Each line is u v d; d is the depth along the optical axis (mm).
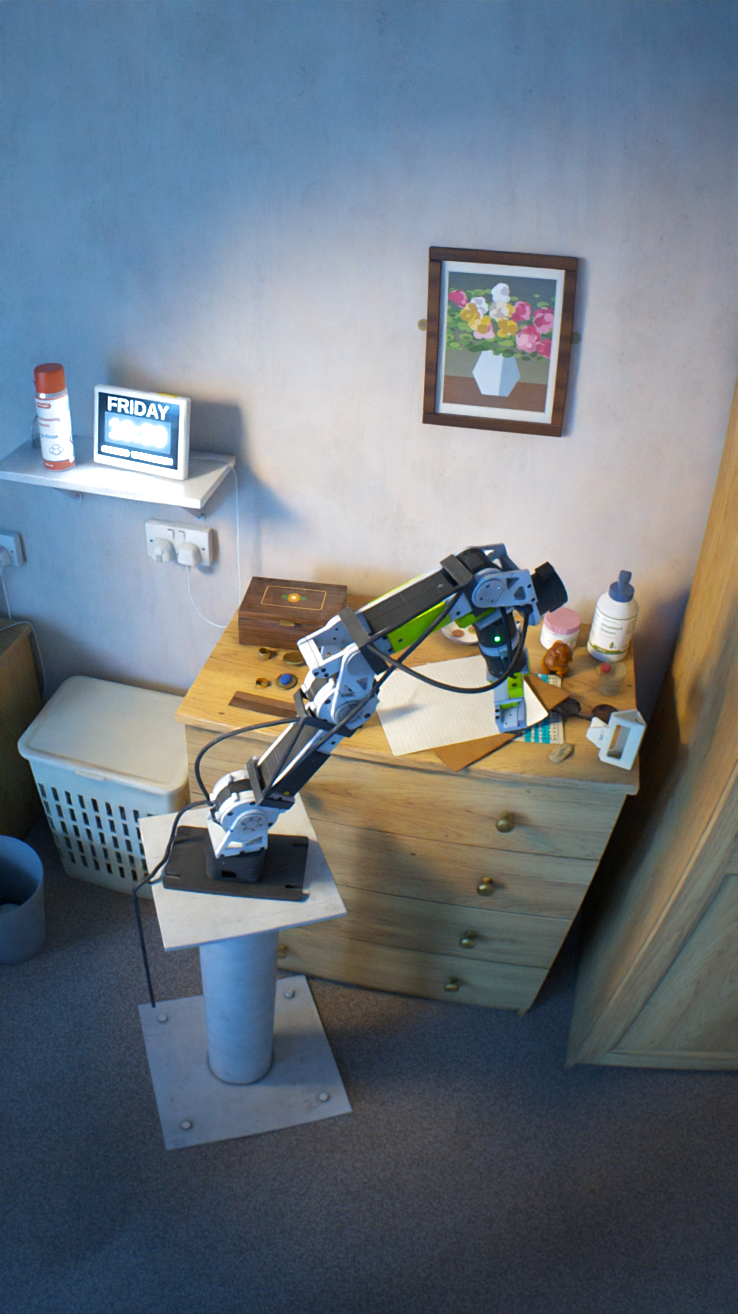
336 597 1617
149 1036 1579
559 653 1429
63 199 1682
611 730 1206
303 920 1105
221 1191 1210
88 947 1834
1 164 1702
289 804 1120
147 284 1686
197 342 1694
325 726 1082
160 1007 1654
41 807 2258
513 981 1460
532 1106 1300
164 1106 1404
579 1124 1230
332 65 1395
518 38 1260
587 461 1487
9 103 1643
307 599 1617
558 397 1448
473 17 1275
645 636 1563
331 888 1157
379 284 1516
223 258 1607
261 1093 1424
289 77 1430
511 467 1549
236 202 1556
